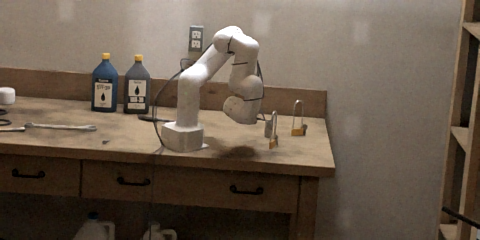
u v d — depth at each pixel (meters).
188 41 3.918
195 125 3.411
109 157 3.346
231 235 4.087
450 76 3.896
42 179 3.427
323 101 3.914
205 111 3.922
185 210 4.074
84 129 3.554
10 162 3.419
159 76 3.956
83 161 3.405
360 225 4.049
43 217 4.112
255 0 3.869
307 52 3.904
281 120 3.861
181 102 3.386
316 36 3.888
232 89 3.325
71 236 4.124
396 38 3.874
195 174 3.395
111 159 3.347
